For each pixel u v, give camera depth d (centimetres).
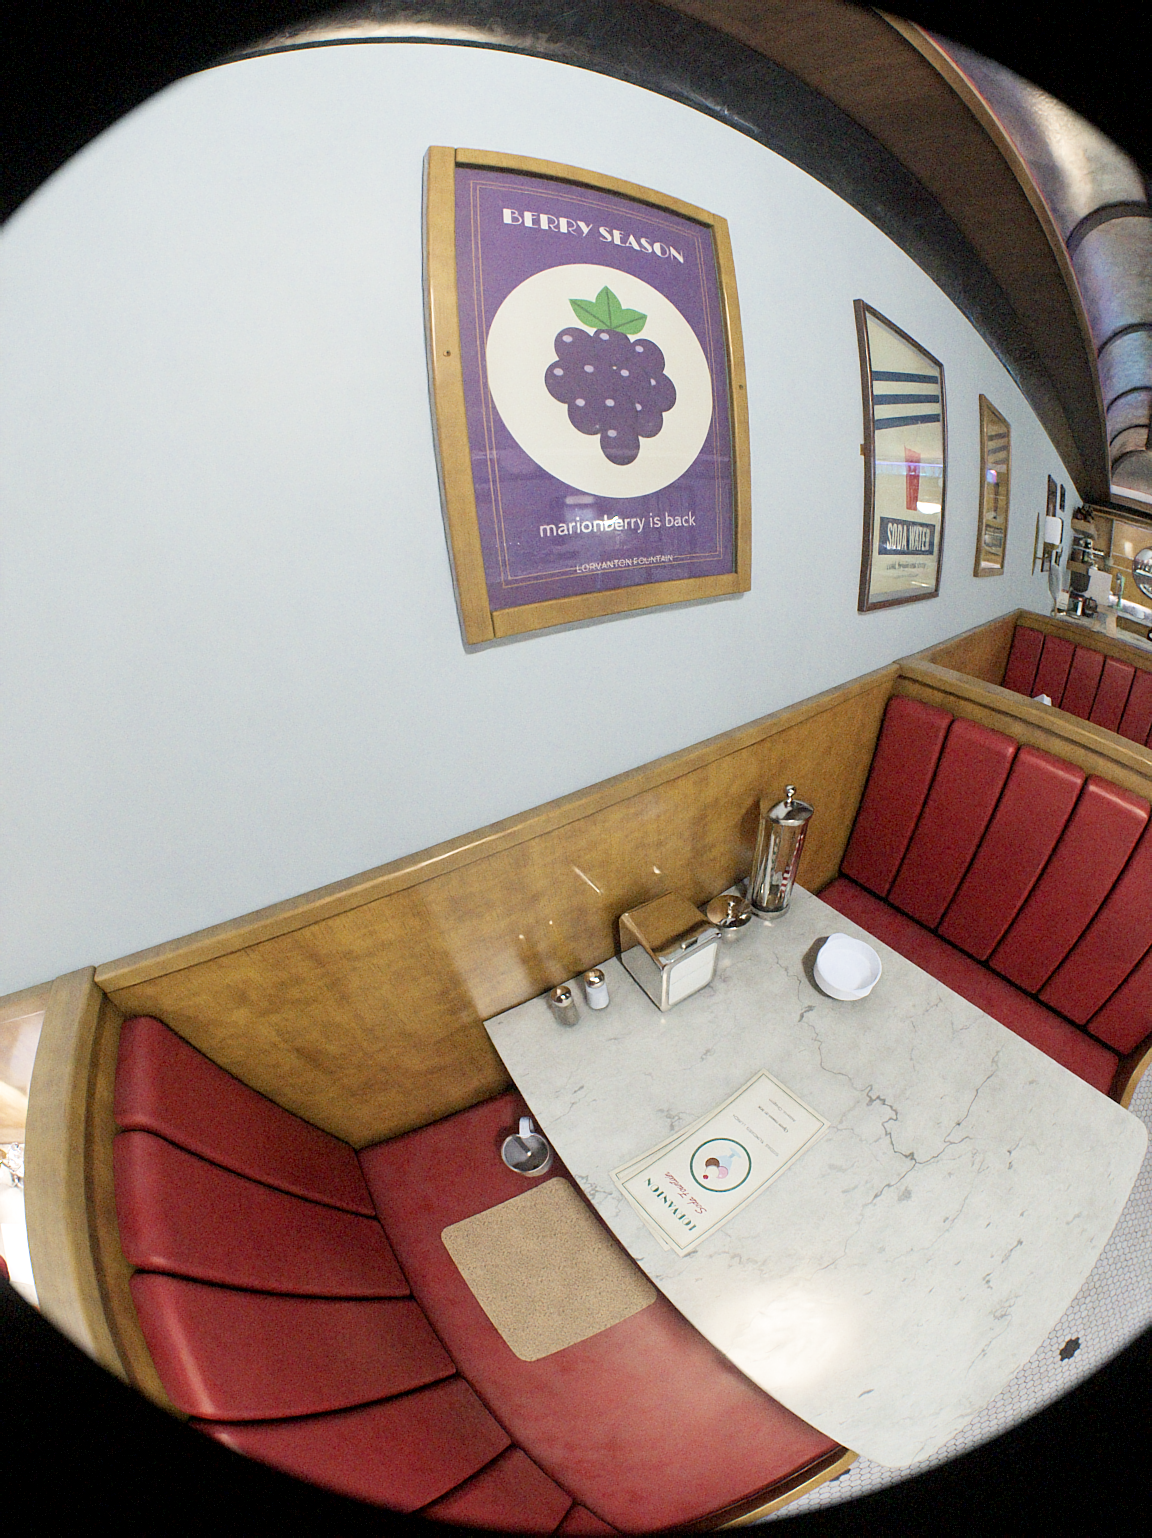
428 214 22.6
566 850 64.0
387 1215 52.9
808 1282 27.5
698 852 81.9
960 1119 41.6
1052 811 70.5
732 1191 41.4
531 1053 63.7
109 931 32.6
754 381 51.8
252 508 30.5
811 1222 35.2
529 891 63.2
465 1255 47.5
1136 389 116.7
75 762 27.1
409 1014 60.0
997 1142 35.7
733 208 36.1
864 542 77.9
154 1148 21.3
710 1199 40.9
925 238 48.0
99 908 31.4
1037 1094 39.2
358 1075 59.1
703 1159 46.3
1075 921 66.0
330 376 28.9
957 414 86.3
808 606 75.8
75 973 29.0
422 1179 61.1
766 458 58.4
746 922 77.6
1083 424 132.6
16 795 22.7
